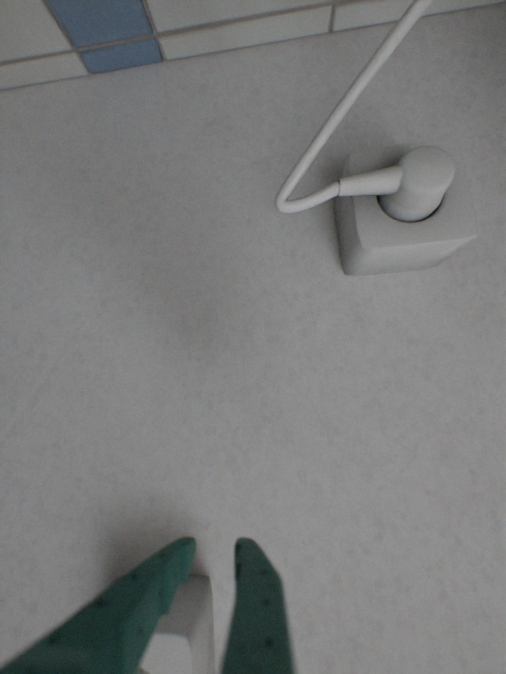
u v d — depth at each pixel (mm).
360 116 214
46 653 50
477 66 211
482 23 216
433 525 164
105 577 178
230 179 216
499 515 162
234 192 214
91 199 226
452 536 162
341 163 209
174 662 130
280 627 55
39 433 198
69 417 198
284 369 188
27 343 211
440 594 158
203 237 210
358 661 157
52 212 228
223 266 205
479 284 184
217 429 186
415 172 137
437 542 162
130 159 229
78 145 237
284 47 232
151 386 195
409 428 174
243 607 60
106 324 207
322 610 163
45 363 207
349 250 174
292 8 213
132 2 202
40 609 179
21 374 207
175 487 183
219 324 198
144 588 67
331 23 223
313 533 170
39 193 233
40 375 205
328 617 162
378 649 157
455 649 153
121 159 230
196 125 228
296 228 204
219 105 229
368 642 158
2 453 198
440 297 185
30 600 180
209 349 196
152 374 197
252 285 200
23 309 216
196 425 188
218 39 227
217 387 191
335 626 161
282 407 184
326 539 169
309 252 200
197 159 222
